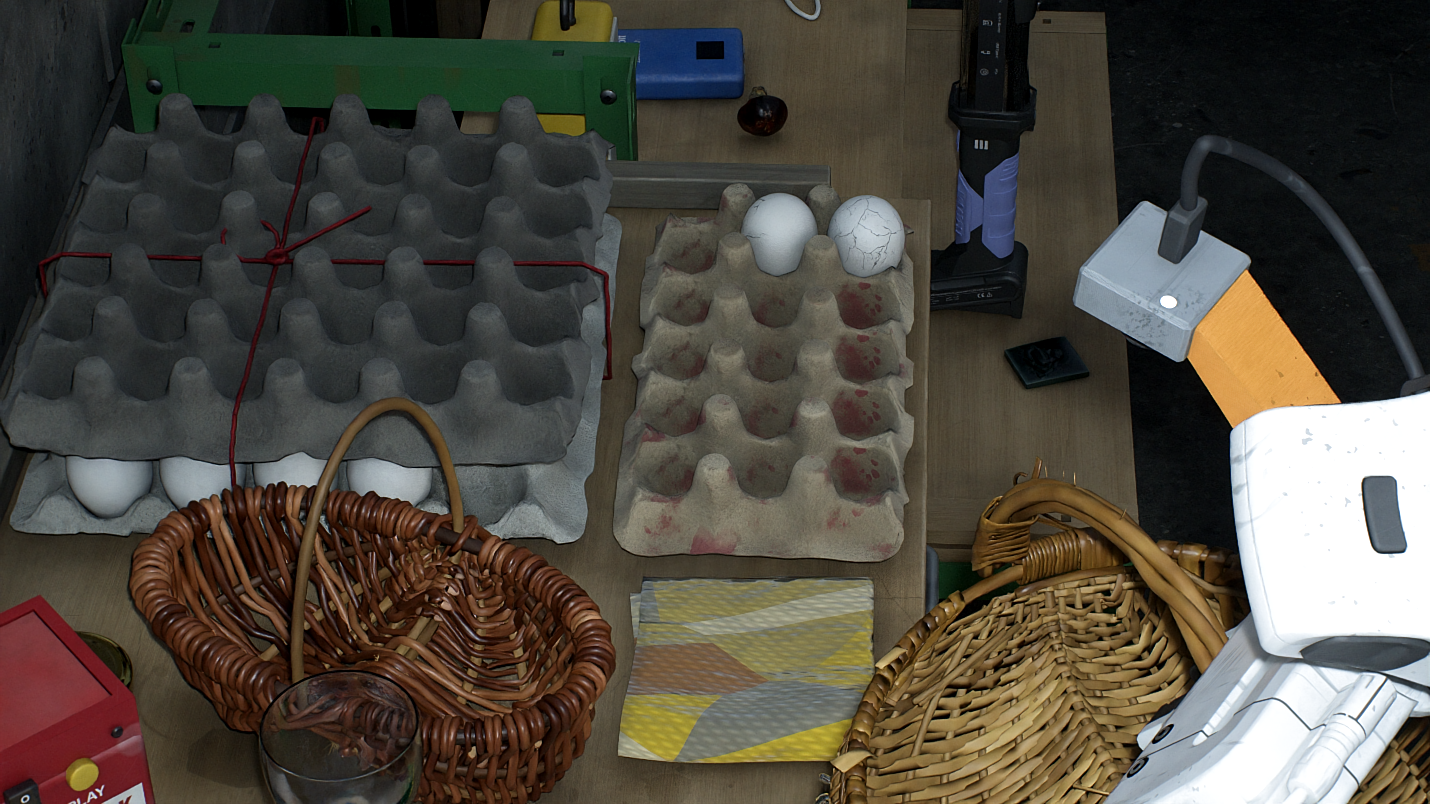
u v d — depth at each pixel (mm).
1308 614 785
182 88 1927
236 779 1450
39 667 1223
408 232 1636
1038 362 2254
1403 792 1084
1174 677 1122
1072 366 2253
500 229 1632
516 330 1609
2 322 1726
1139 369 2690
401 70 1909
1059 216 2413
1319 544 792
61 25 1829
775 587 1533
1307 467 800
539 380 1575
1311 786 807
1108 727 1107
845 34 2283
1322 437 804
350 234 1648
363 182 1686
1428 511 800
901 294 1703
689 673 1483
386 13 2701
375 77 1913
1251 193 2899
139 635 1529
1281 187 2906
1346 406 809
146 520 1563
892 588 1549
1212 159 2944
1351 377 2677
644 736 1447
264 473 1549
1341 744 816
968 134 2217
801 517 1550
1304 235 2844
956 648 1090
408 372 1569
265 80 1920
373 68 1909
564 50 1919
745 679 1484
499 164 1671
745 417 1634
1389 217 2865
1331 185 2907
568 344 1573
